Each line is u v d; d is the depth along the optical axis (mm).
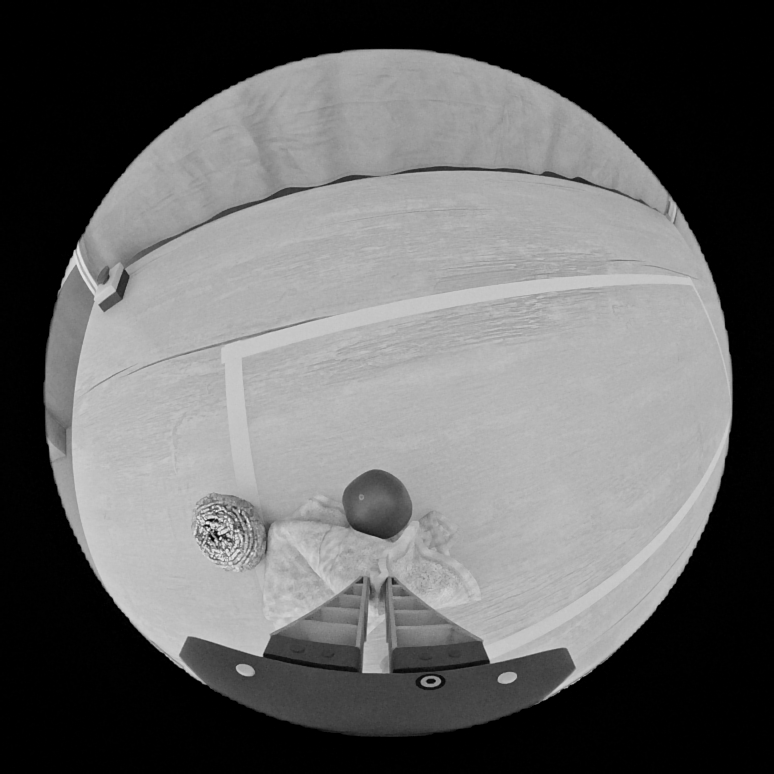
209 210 490
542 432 347
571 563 286
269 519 312
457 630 95
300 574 271
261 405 360
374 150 479
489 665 62
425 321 401
